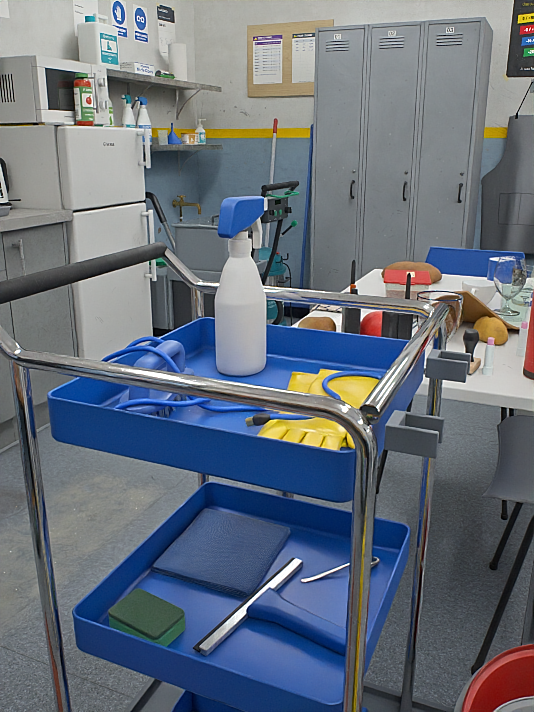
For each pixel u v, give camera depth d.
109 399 0.900
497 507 2.173
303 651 0.884
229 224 0.927
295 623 0.908
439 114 3.527
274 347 1.086
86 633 0.868
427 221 3.714
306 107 4.284
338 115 3.744
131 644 0.838
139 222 3.083
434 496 2.243
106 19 3.358
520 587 1.778
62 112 2.728
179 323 3.383
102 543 1.978
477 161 3.743
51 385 2.693
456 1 3.758
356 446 0.601
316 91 3.755
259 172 4.544
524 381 1.220
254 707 0.781
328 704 0.733
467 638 1.594
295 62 4.215
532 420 1.693
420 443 0.663
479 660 1.468
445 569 1.856
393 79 3.569
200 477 1.236
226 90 4.470
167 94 4.242
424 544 1.086
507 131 3.812
